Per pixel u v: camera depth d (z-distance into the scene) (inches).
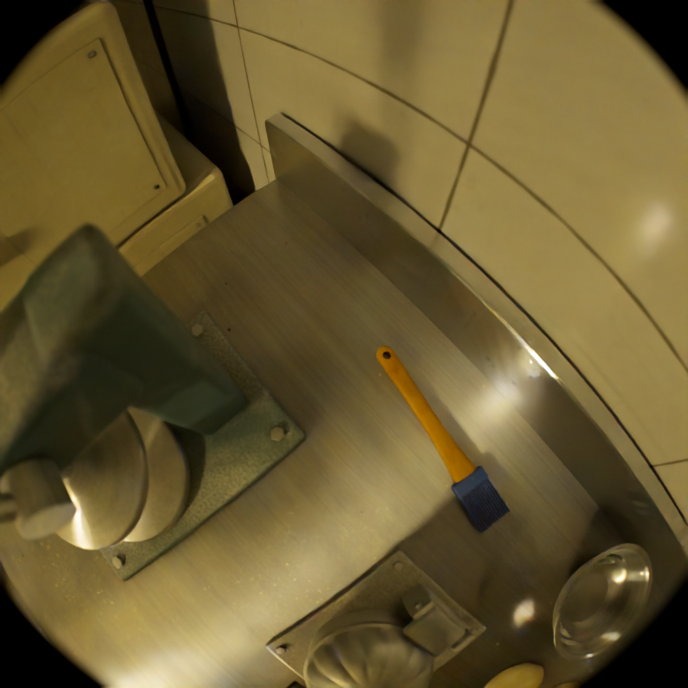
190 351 8.17
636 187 5.53
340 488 13.28
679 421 7.58
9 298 14.10
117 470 9.25
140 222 18.66
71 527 8.49
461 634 9.00
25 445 4.87
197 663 10.29
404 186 12.45
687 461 7.75
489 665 10.26
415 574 11.73
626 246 6.70
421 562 12.23
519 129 7.17
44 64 7.71
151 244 20.82
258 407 13.68
